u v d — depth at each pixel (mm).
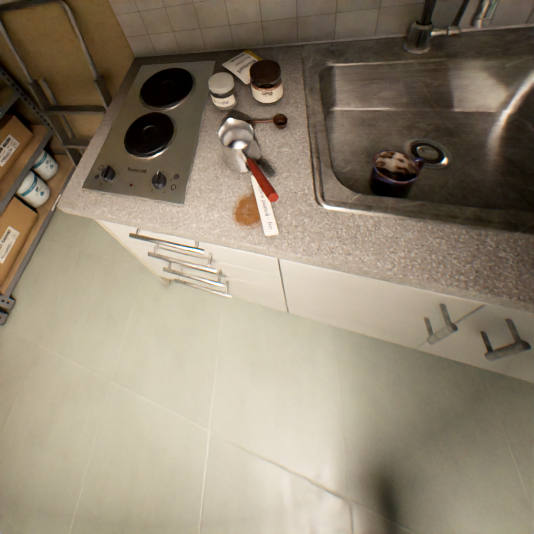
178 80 933
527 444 771
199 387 1040
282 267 688
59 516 927
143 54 1134
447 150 699
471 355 741
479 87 710
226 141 692
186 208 627
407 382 905
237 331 1118
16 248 1540
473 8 700
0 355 1313
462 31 740
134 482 929
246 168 636
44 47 1296
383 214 504
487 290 403
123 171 748
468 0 633
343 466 832
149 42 1080
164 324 1206
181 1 919
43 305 1413
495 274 412
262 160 654
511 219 448
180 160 717
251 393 990
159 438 981
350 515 775
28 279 1533
